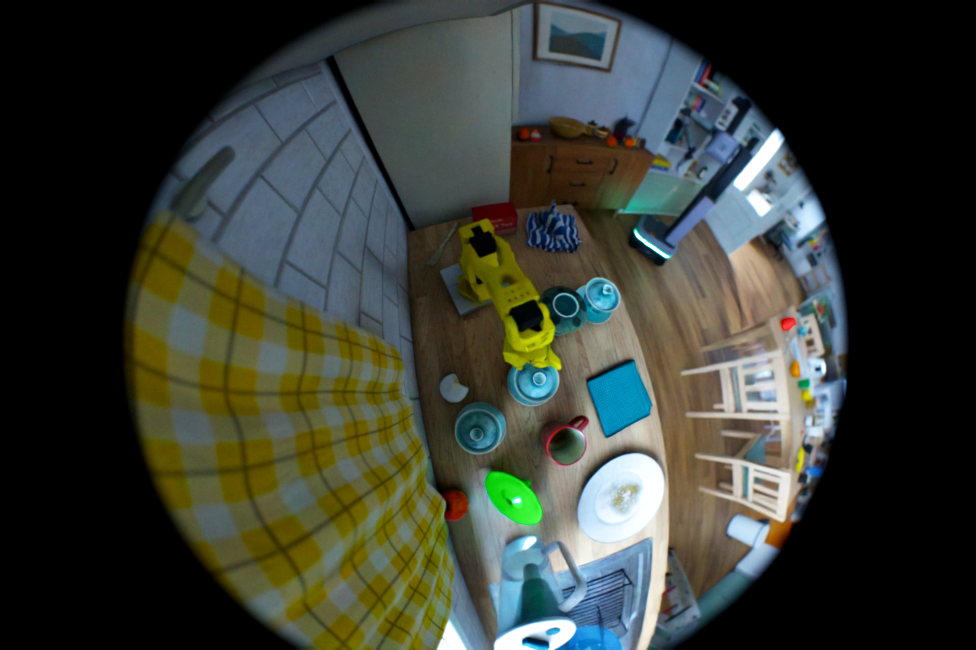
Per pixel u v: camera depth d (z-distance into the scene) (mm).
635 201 1487
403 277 523
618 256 1568
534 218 575
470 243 277
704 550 734
